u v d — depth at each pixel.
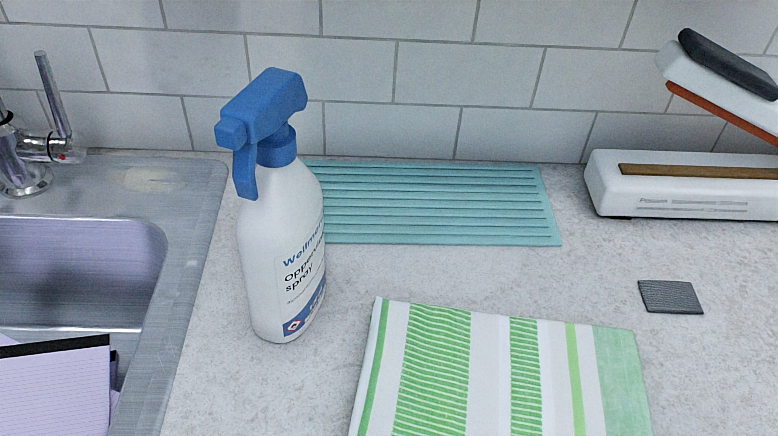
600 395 0.499
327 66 0.627
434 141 0.698
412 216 0.640
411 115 0.672
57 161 0.610
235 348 0.522
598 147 0.708
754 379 0.529
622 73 0.639
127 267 0.665
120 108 0.659
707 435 0.490
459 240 0.622
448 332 0.530
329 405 0.490
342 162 0.698
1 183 0.633
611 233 0.647
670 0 0.583
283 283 0.471
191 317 0.542
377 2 0.580
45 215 0.618
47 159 0.607
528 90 0.652
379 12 0.587
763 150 0.715
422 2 0.581
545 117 0.677
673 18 0.596
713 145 0.708
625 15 0.593
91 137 0.686
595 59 0.627
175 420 0.474
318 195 0.475
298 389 0.499
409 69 0.631
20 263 0.658
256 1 0.577
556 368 0.516
